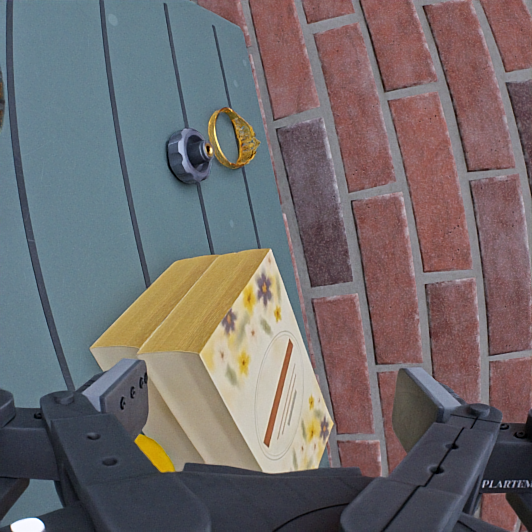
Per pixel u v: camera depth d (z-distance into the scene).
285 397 0.286
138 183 0.301
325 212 0.539
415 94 0.462
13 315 0.197
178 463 0.280
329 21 0.482
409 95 0.465
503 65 0.406
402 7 0.437
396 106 0.473
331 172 0.524
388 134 0.487
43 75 0.224
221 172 0.408
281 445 0.271
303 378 0.318
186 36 0.376
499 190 0.441
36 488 0.185
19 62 0.206
